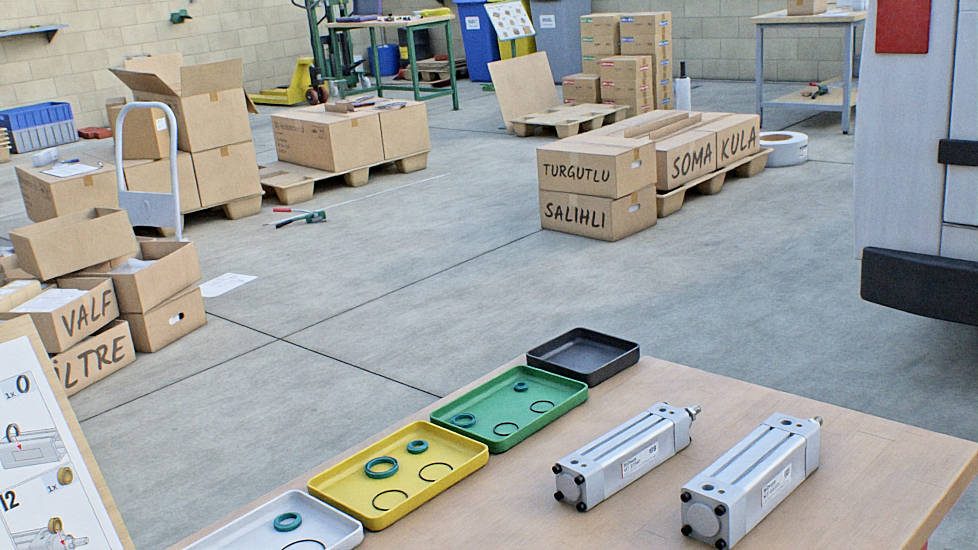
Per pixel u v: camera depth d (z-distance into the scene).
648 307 3.821
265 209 5.949
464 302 4.065
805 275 4.001
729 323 3.594
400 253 4.815
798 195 5.157
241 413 3.244
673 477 1.026
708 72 9.301
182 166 5.455
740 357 3.305
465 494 1.032
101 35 9.706
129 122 5.378
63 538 0.796
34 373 0.821
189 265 4.056
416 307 4.061
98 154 5.711
